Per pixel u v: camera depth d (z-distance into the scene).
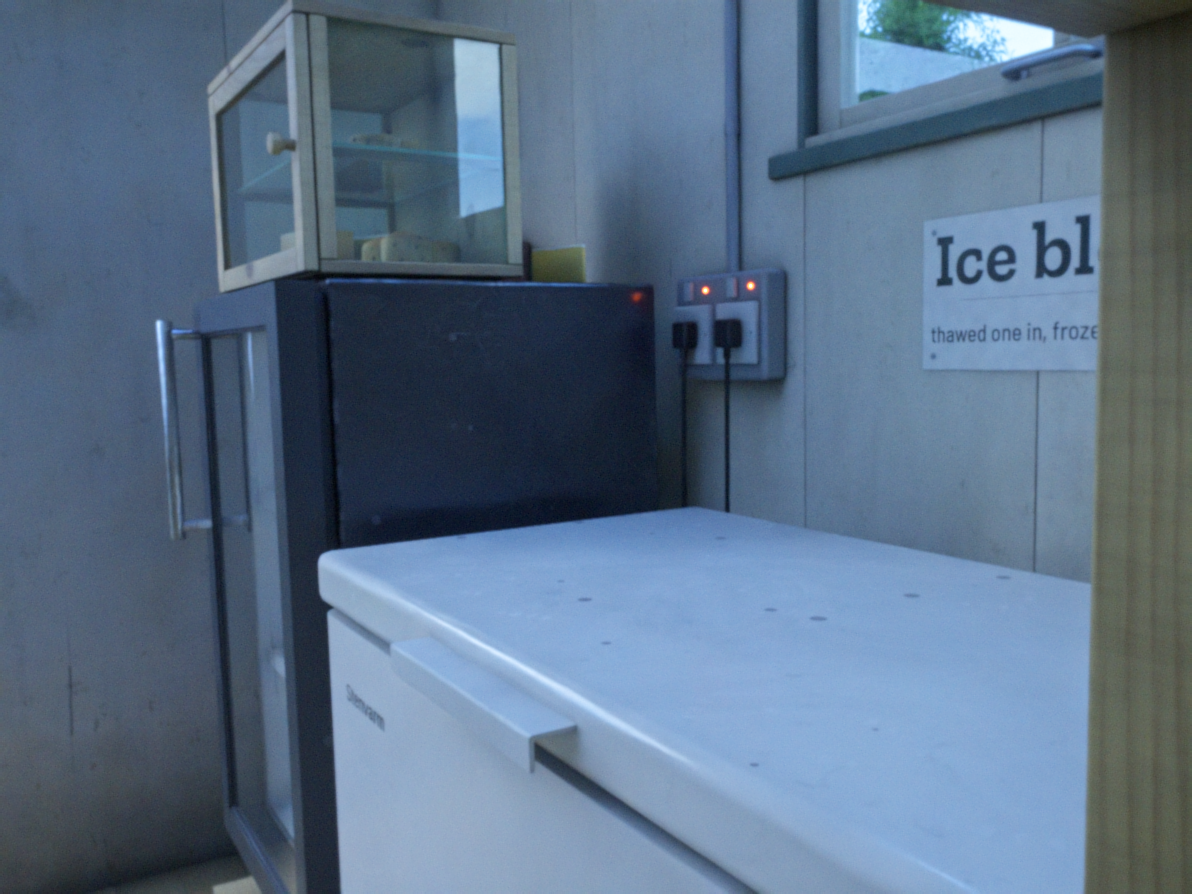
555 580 0.945
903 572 0.944
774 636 0.746
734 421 1.494
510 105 1.365
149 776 2.096
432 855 0.878
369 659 0.989
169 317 2.053
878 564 0.981
